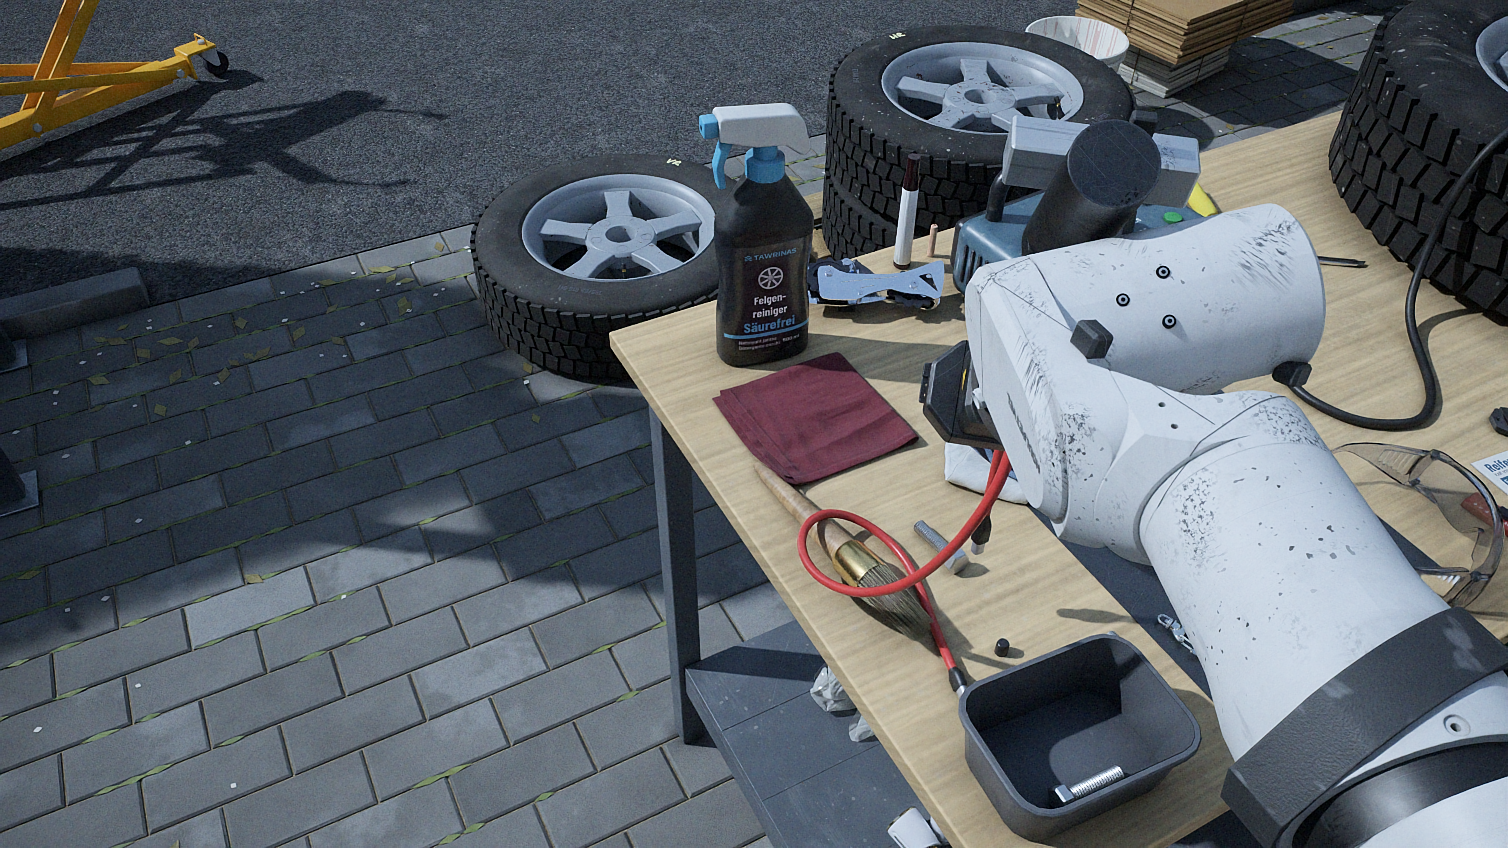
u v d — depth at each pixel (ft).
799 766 4.633
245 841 5.039
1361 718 0.868
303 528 6.423
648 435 7.034
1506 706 0.872
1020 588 2.999
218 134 9.763
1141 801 2.548
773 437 3.395
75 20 9.279
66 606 5.989
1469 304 3.975
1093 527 1.229
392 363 7.514
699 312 3.871
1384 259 4.175
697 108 10.228
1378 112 4.123
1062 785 2.496
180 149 9.565
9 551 6.264
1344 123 4.428
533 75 10.672
